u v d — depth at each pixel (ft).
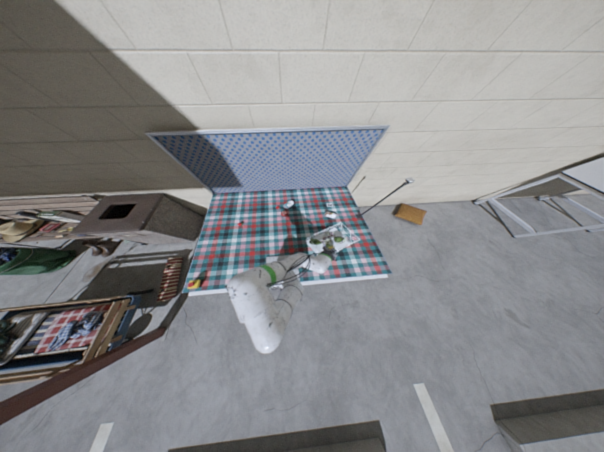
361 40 1.795
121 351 3.242
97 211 4.157
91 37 1.621
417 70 2.129
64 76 1.913
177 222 5.304
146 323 4.443
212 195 5.233
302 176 4.356
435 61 2.044
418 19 1.668
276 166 3.822
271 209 4.444
